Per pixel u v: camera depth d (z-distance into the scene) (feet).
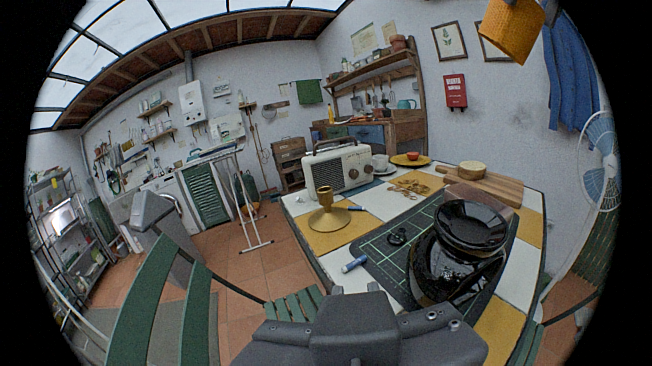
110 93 2.704
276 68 6.806
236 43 5.494
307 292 1.679
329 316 0.174
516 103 1.472
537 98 0.975
